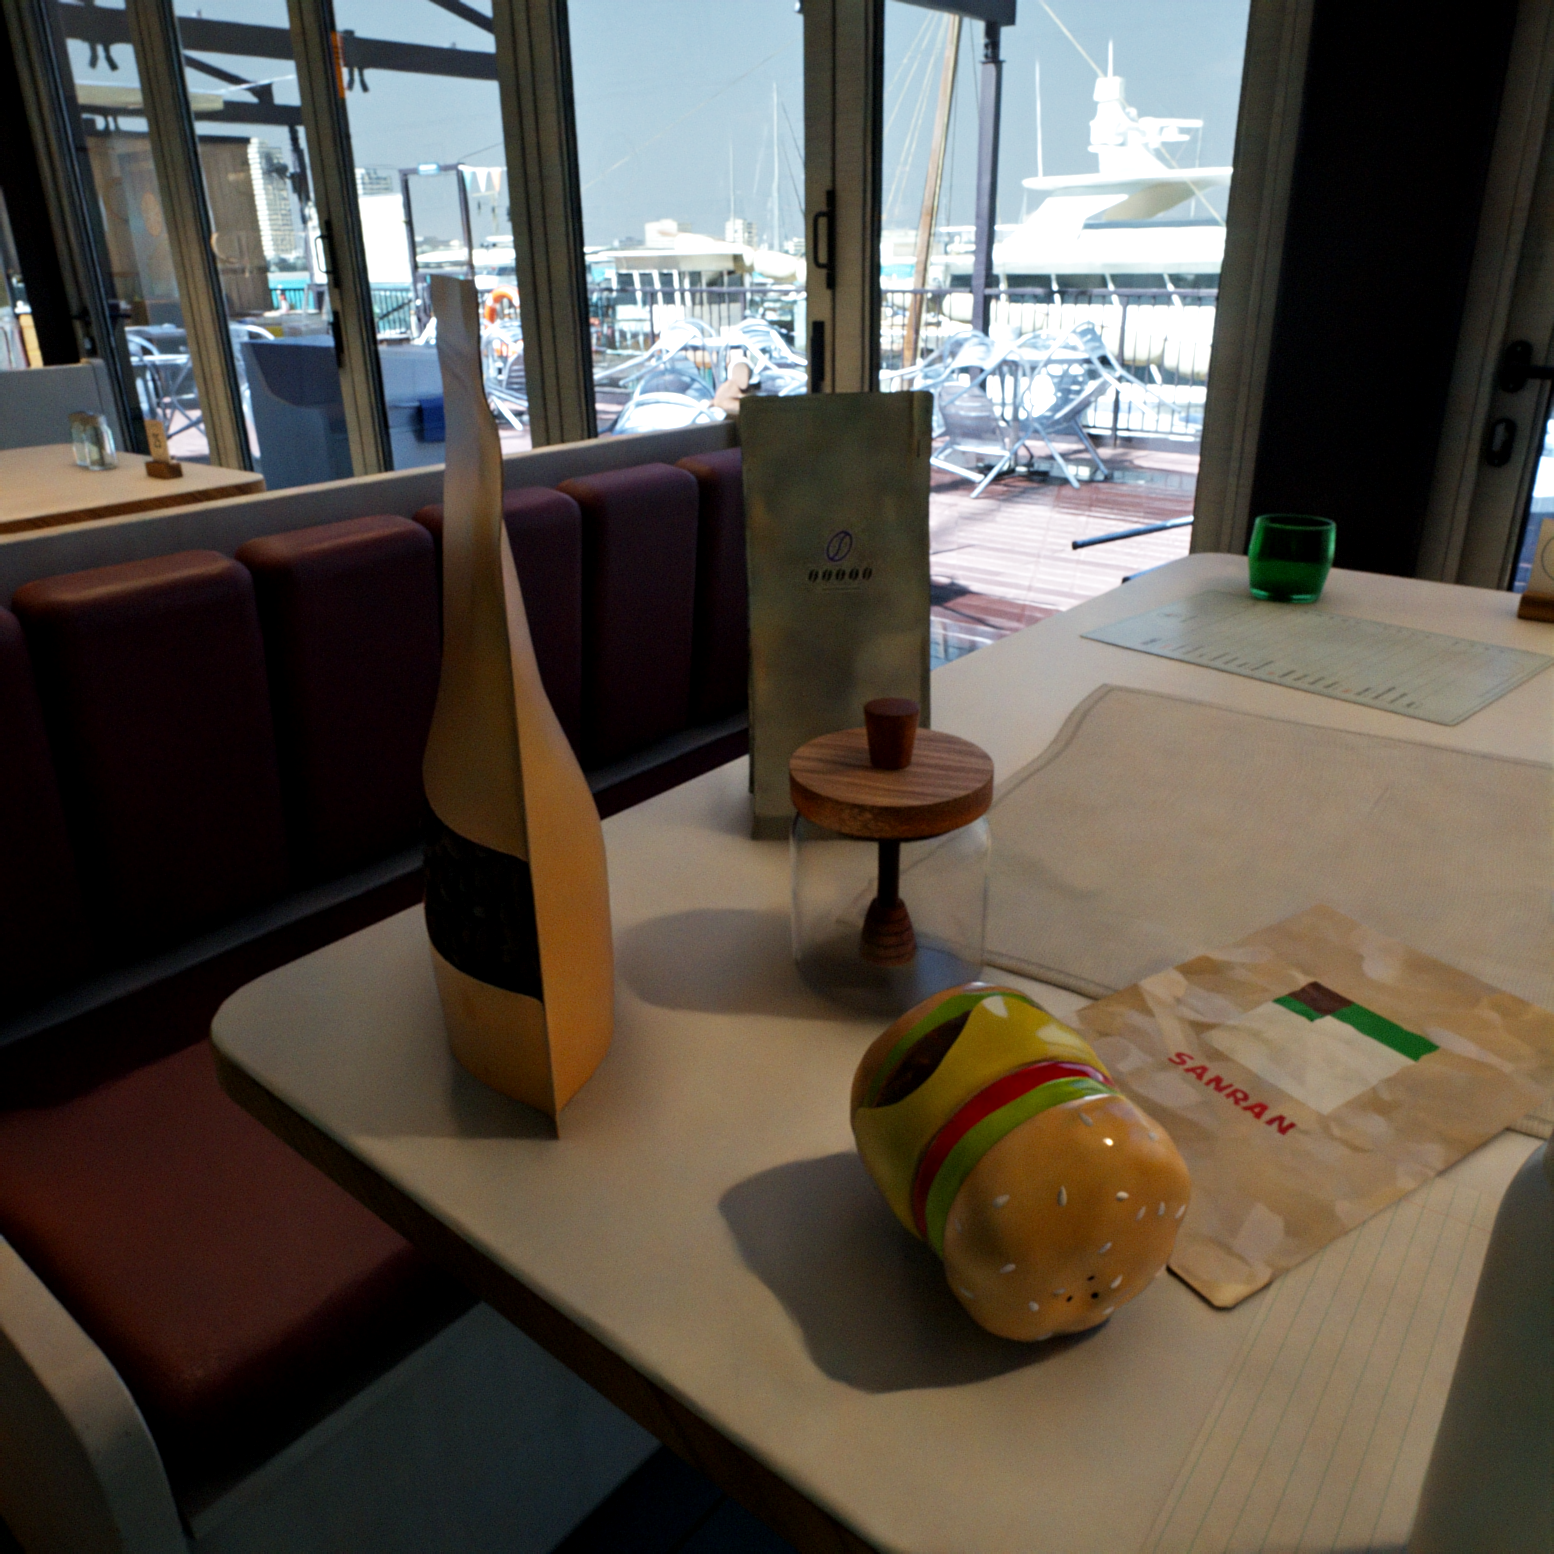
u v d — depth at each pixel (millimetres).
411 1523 840
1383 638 991
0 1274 719
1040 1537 306
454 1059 494
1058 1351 358
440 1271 788
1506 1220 232
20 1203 820
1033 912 594
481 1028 458
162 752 1039
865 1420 338
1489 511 1723
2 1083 937
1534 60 1510
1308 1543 303
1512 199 1570
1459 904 593
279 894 1193
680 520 1439
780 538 630
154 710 1021
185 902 1107
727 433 1646
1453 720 819
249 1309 730
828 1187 423
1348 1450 326
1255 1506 312
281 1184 830
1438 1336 359
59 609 944
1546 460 3525
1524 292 1617
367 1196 449
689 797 729
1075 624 1047
